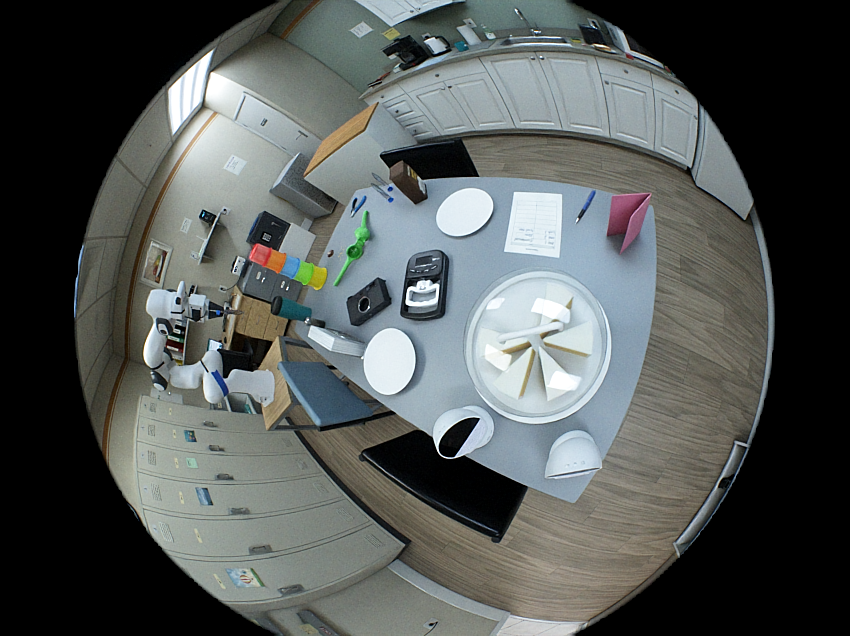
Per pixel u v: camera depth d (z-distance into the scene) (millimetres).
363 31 764
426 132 1813
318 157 1582
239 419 1575
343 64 1280
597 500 682
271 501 950
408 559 1079
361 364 715
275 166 2178
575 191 471
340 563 705
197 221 1610
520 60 655
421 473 489
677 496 321
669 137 434
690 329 610
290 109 1368
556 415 390
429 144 691
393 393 594
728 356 354
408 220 760
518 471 407
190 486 540
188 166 1156
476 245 599
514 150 1460
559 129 1137
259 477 1098
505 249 551
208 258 1906
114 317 691
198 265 1810
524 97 991
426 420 556
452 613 532
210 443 1039
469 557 899
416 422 569
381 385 630
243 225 2171
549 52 471
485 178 635
